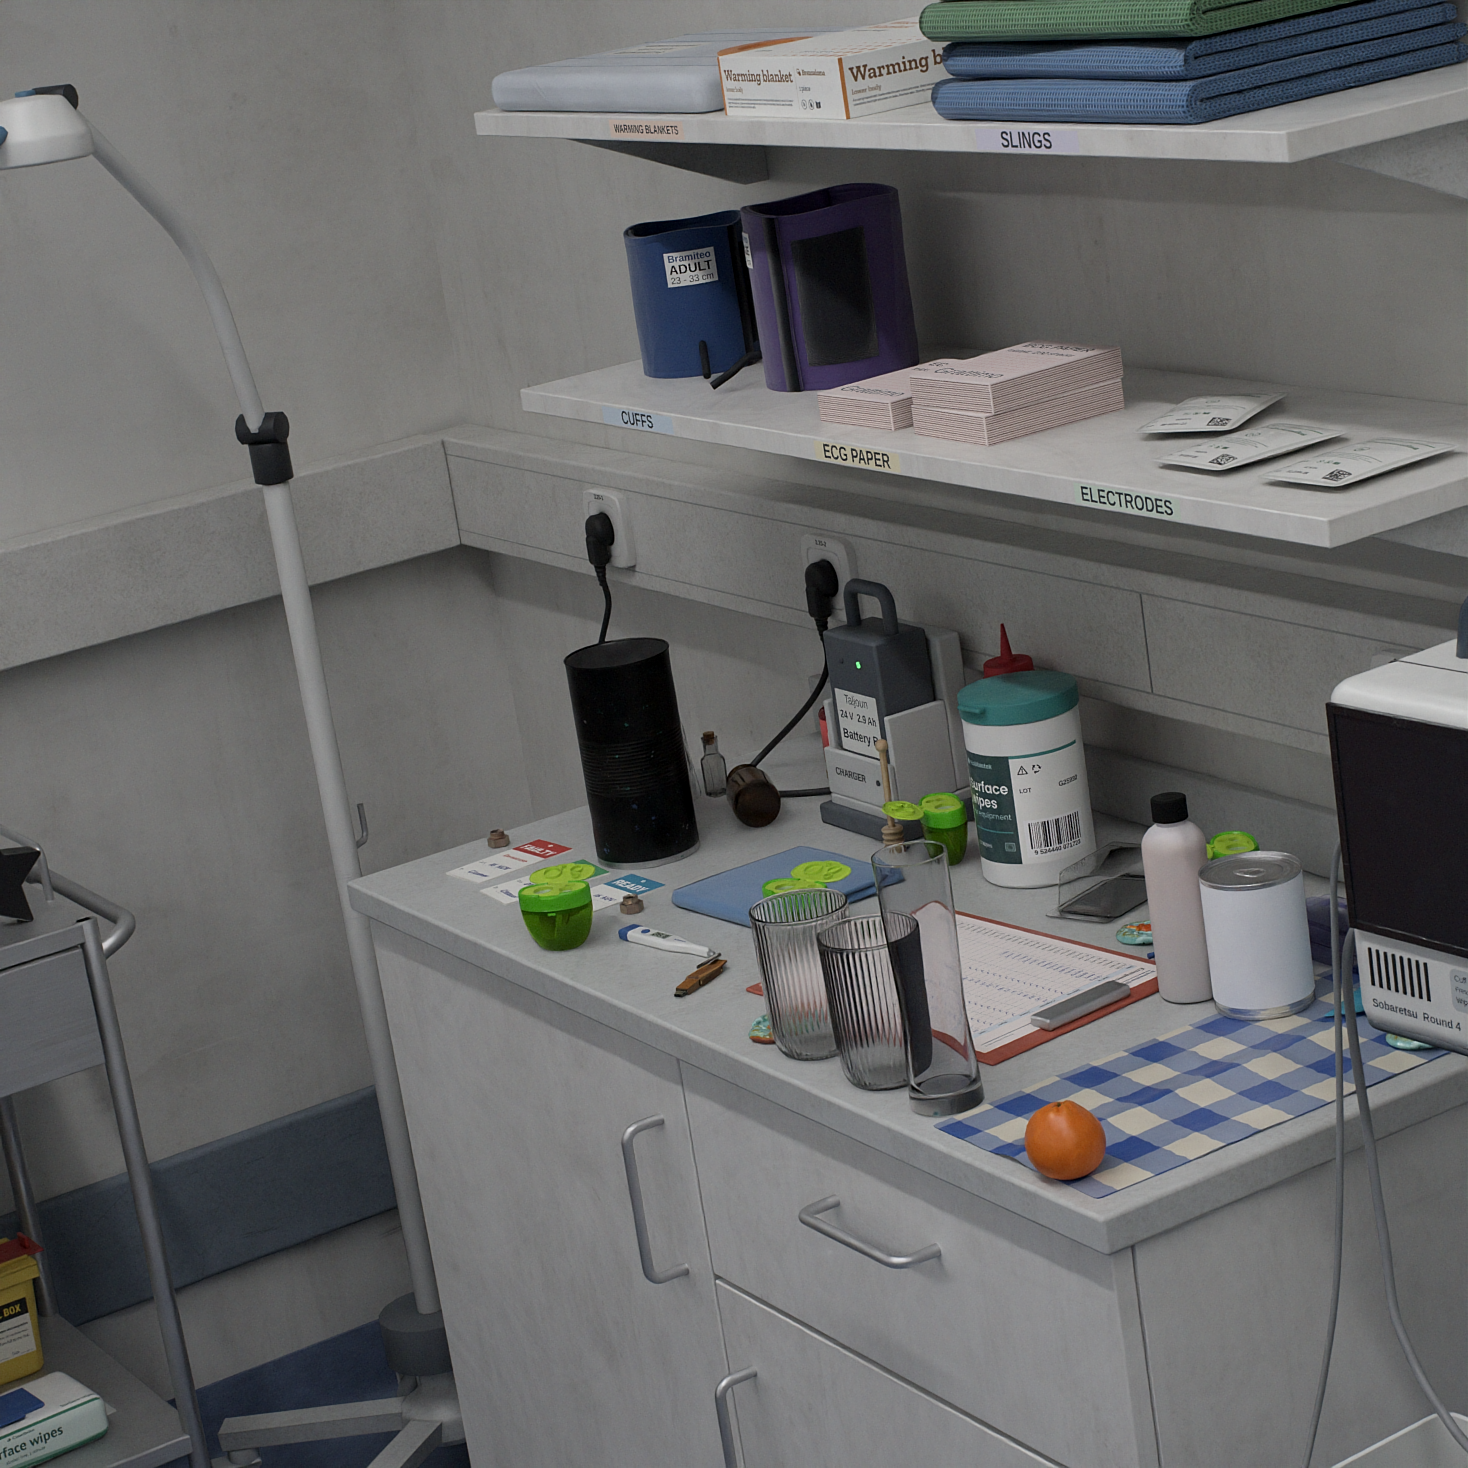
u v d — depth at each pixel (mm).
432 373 4260
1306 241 2883
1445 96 2475
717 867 3339
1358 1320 2612
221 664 4173
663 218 3758
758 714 3869
